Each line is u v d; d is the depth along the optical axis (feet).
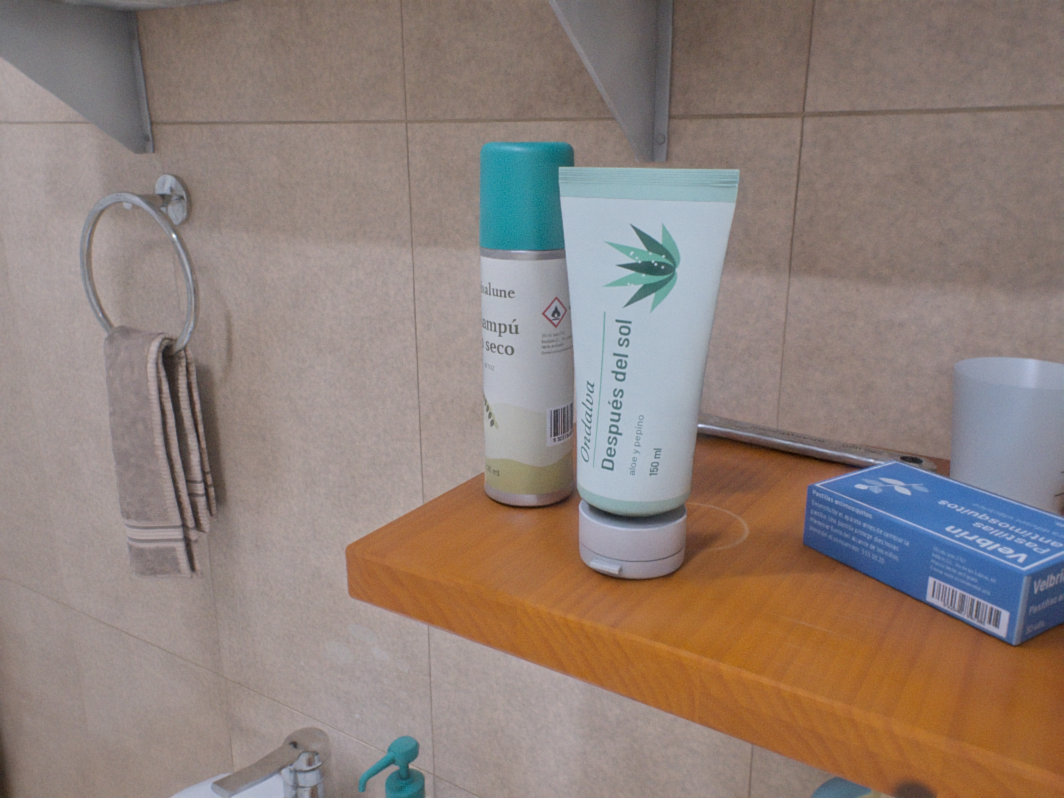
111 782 3.941
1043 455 1.361
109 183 2.898
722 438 1.808
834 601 1.176
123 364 2.680
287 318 2.605
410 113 2.182
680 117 1.821
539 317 1.373
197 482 2.813
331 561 2.772
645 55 1.755
